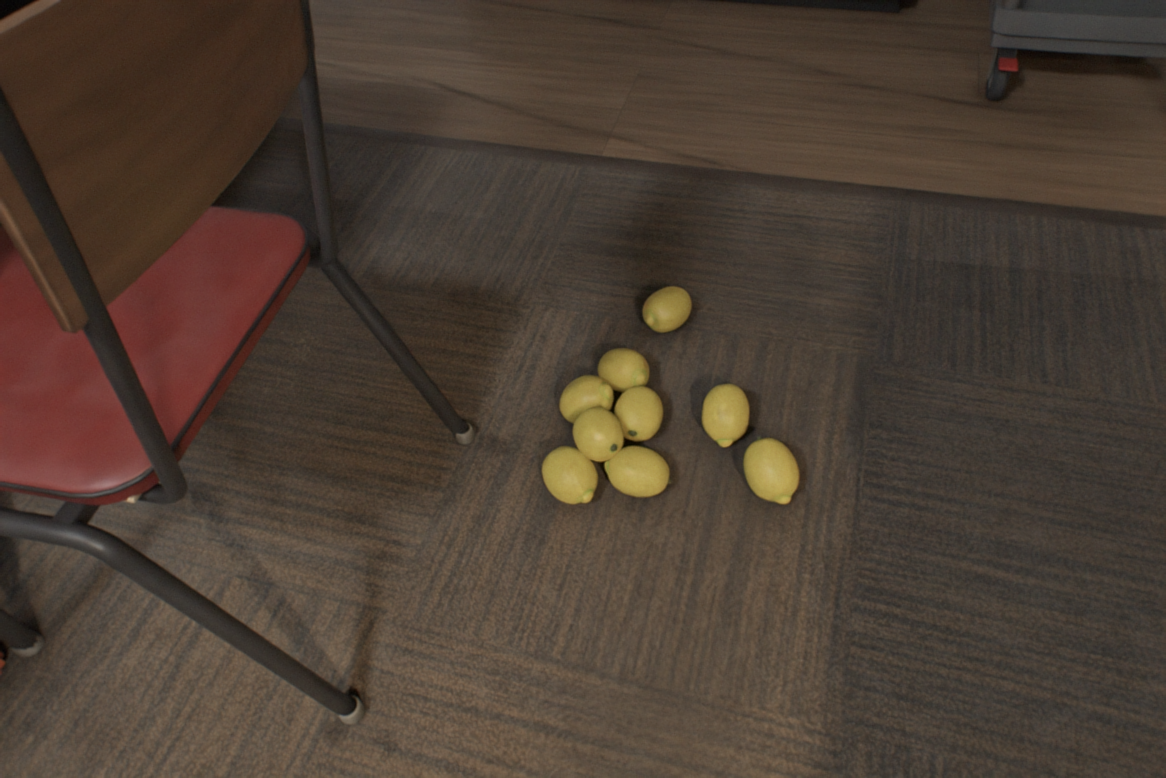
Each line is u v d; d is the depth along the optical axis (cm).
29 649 111.7
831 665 105.5
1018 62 191.7
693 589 113.0
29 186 47.3
